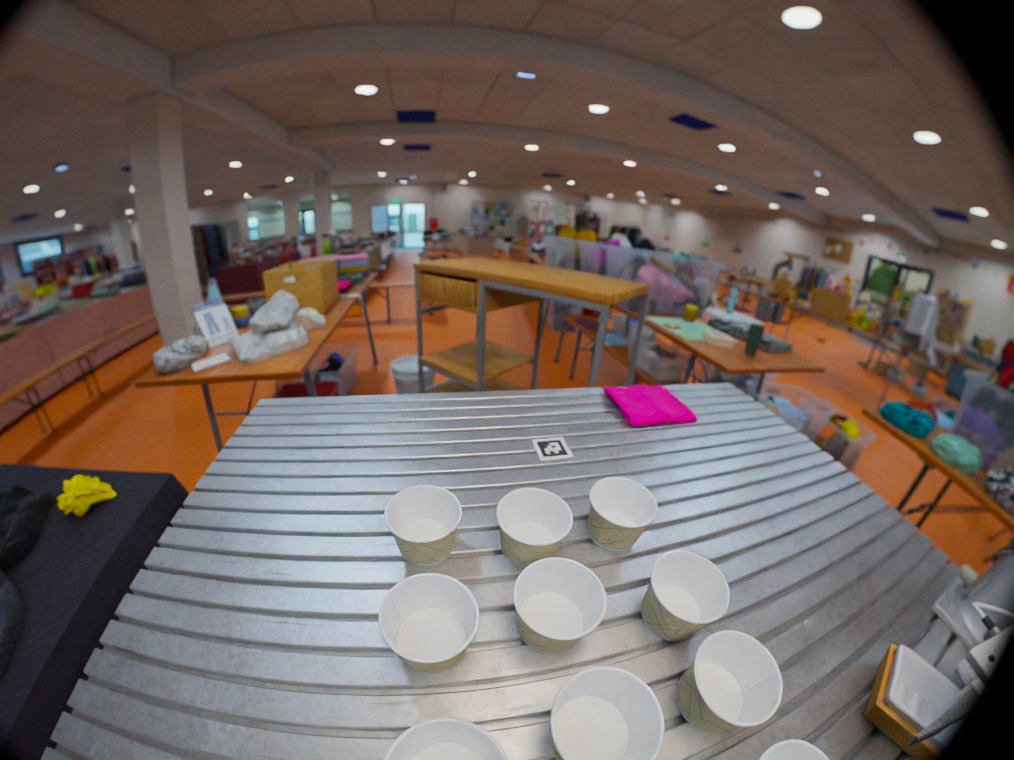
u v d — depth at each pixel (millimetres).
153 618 264
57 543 347
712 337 1383
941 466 538
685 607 314
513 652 292
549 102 3613
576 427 668
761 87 1966
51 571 301
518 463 568
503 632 312
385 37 1911
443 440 623
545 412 719
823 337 5135
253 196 11863
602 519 390
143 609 269
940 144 1222
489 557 401
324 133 4446
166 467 1614
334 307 1770
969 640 137
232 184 8245
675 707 223
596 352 1150
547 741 213
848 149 2341
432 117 4373
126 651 224
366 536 433
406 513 432
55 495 435
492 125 4758
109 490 467
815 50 1175
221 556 361
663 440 634
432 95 3532
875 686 161
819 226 6421
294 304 1270
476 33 1978
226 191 9290
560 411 723
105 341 2338
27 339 1886
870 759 112
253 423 645
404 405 732
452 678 268
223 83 1991
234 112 2753
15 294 3681
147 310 3762
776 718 192
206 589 316
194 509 423
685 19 1436
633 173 7618
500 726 234
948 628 172
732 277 8346
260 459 547
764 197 5703
